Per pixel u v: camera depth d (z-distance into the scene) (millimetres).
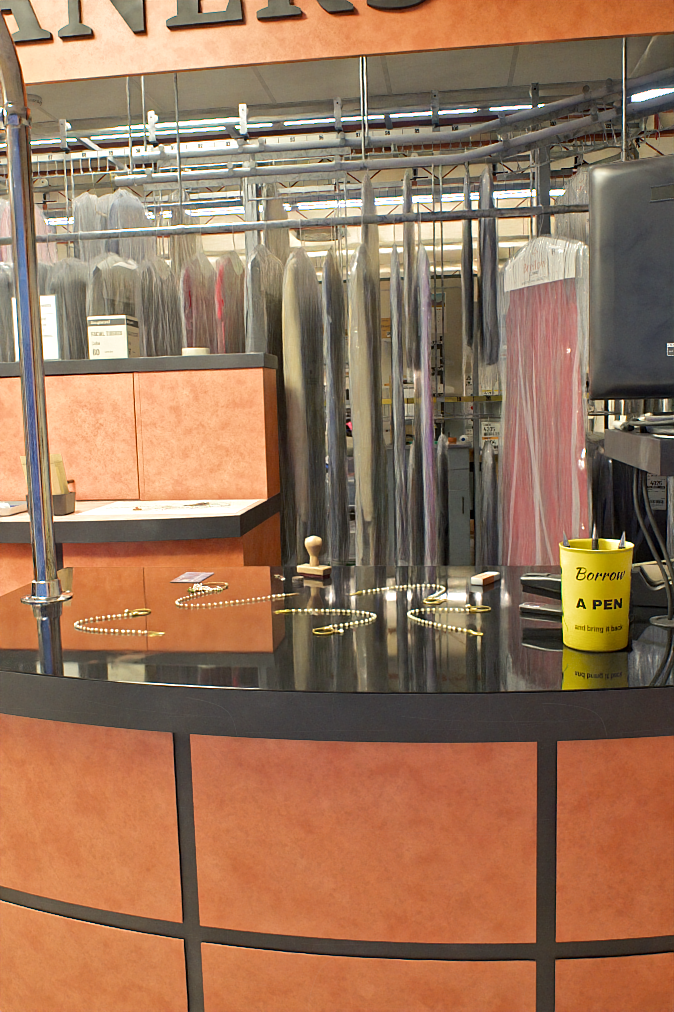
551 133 2963
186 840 1027
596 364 1162
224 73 4220
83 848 1069
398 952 995
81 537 2152
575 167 4165
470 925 981
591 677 969
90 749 1048
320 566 1580
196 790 1012
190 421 2520
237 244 10997
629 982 989
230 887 1017
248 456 2510
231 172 3112
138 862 1046
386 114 3493
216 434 2515
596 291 1152
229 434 2510
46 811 1083
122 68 2201
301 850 994
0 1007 1159
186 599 1421
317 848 990
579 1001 989
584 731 935
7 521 2177
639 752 958
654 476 3677
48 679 1036
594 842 967
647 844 970
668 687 934
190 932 1041
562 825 964
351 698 946
